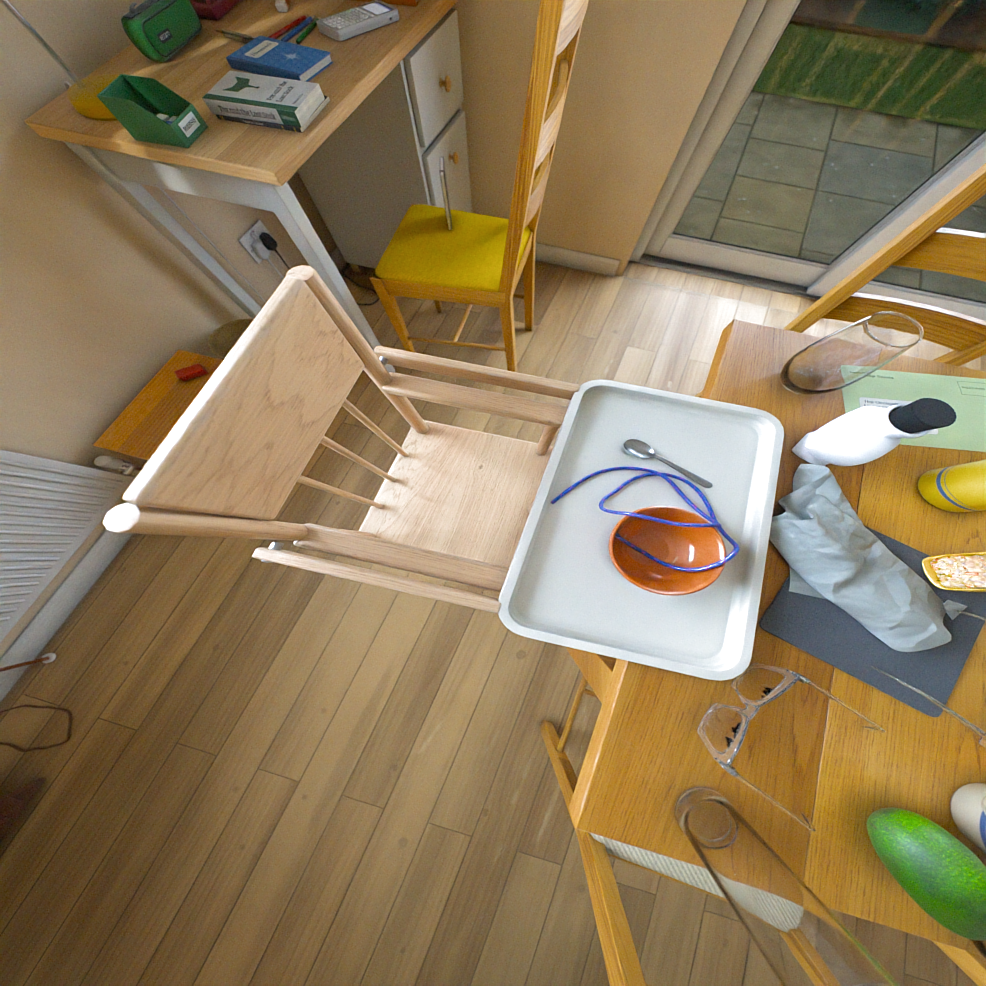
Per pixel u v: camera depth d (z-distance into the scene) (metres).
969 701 0.340
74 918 0.832
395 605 1.056
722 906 0.858
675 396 0.402
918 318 0.628
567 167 1.117
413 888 0.859
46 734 0.943
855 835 0.307
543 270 1.465
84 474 0.875
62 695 0.971
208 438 0.233
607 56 0.857
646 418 0.413
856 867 0.300
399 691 0.987
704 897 0.862
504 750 0.948
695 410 0.415
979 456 0.420
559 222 1.304
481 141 1.108
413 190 1.025
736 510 0.380
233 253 1.043
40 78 0.619
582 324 1.384
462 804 0.911
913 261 0.546
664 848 0.302
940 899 0.251
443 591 0.331
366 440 1.218
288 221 0.684
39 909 0.836
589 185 1.152
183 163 0.599
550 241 1.390
